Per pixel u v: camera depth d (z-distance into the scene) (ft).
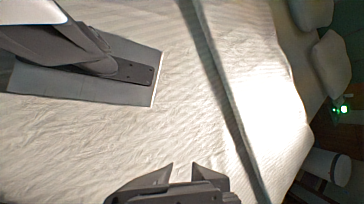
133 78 0.748
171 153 0.946
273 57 1.443
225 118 1.221
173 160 0.956
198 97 1.057
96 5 0.699
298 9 1.851
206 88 1.096
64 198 0.642
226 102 1.222
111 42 0.712
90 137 0.700
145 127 0.847
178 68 0.958
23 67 0.551
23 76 0.552
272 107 1.463
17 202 0.578
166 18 0.901
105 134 0.734
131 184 0.200
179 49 0.958
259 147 1.351
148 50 0.814
